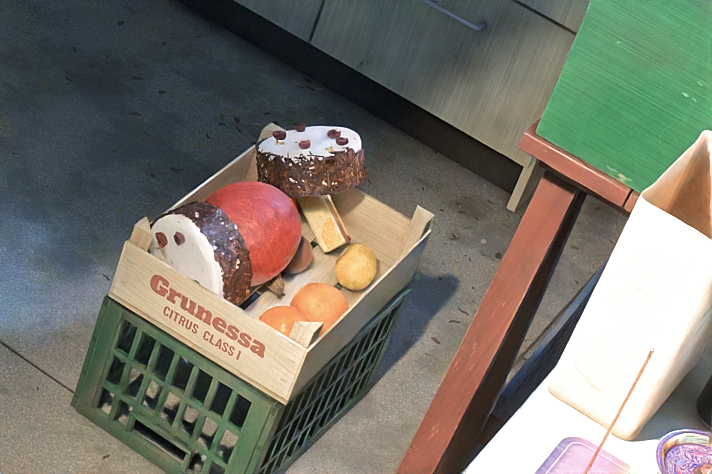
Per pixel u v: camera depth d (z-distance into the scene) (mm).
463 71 3413
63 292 2957
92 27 3669
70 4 3724
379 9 3479
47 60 3528
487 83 3390
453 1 3382
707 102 1997
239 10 3752
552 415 1577
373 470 2762
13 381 2749
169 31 3727
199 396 2819
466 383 2337
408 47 3467
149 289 2565
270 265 2603
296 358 2462
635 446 1563
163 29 3728
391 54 3493
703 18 1972
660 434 1585
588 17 2054
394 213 2782
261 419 2521
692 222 1654
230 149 3420
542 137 2136
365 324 2682
